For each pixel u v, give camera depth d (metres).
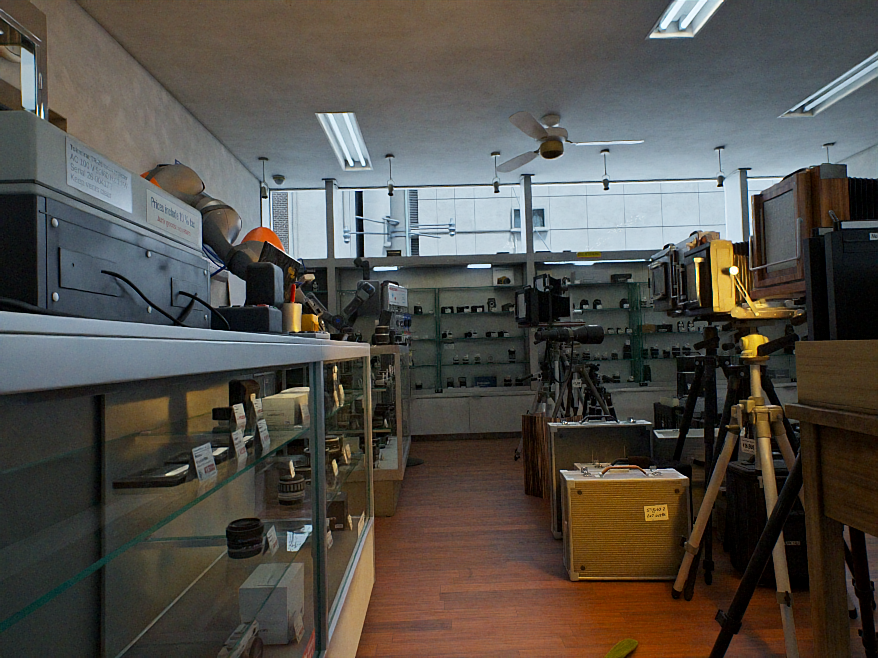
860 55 3.437
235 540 1.006
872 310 0.744
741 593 1.333
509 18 2.913
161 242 0.619
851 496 0.715
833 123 4.504
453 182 5.734
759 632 1.736
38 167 0.438
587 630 1.770
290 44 3.096
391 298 4.362
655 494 2.123
